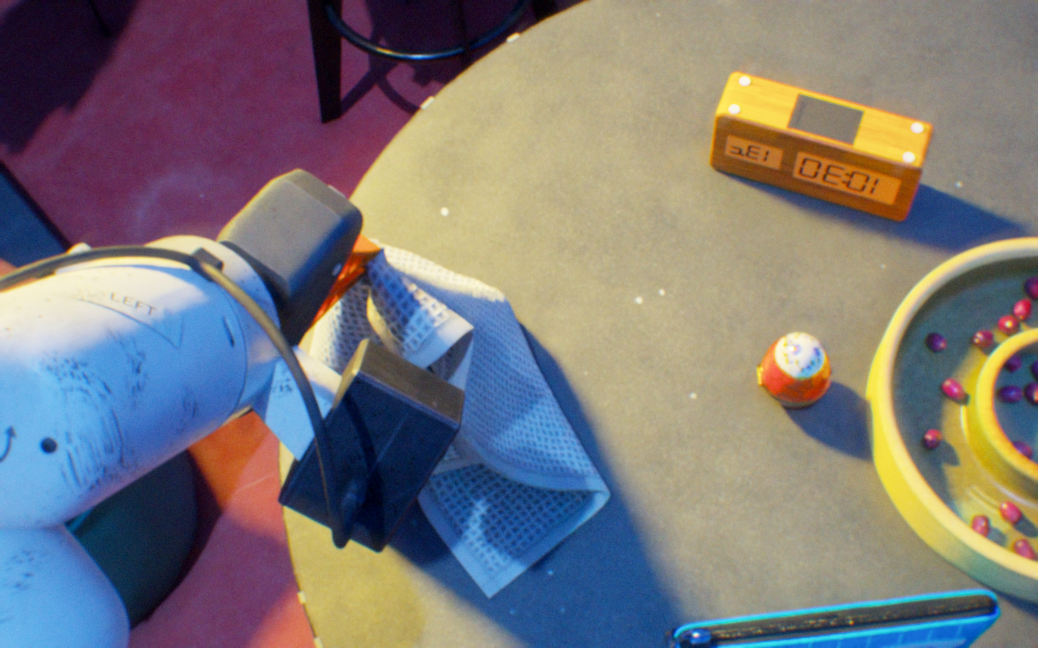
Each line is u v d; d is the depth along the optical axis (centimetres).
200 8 249.0
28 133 238.3
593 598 89.5
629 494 92.7
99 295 44.7
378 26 244.1
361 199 105.2
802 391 91.0
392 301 69.4
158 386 44.6
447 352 73.5
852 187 99.5
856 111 97.5
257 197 57.1
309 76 239.9
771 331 97.7
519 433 88.8
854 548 89.9
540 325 99.1
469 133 107.4
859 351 96.5
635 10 112.1
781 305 98.6
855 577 89.0
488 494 93.0
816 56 108.7
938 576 88.6
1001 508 89.1
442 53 205.0
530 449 88.9
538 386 93.2
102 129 237.6
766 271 100.0
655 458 93.8
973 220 100.8
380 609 90.1
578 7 112.6
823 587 88.8
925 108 105.7
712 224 102.1
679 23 111.1
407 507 52.9
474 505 92.7
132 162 233.9
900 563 89.2
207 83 240.7
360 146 232.2
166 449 46.4
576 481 89.9
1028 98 105.5
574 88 108.8
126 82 242.1
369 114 235.2
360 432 51.8
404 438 51.8
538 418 91.2
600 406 95.8
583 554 90.9
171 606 196.8
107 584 48.1
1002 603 87.5
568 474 89.9
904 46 108.6
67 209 230.2
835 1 111.2
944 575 88.6
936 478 91.2
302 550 92.4
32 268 46.4
